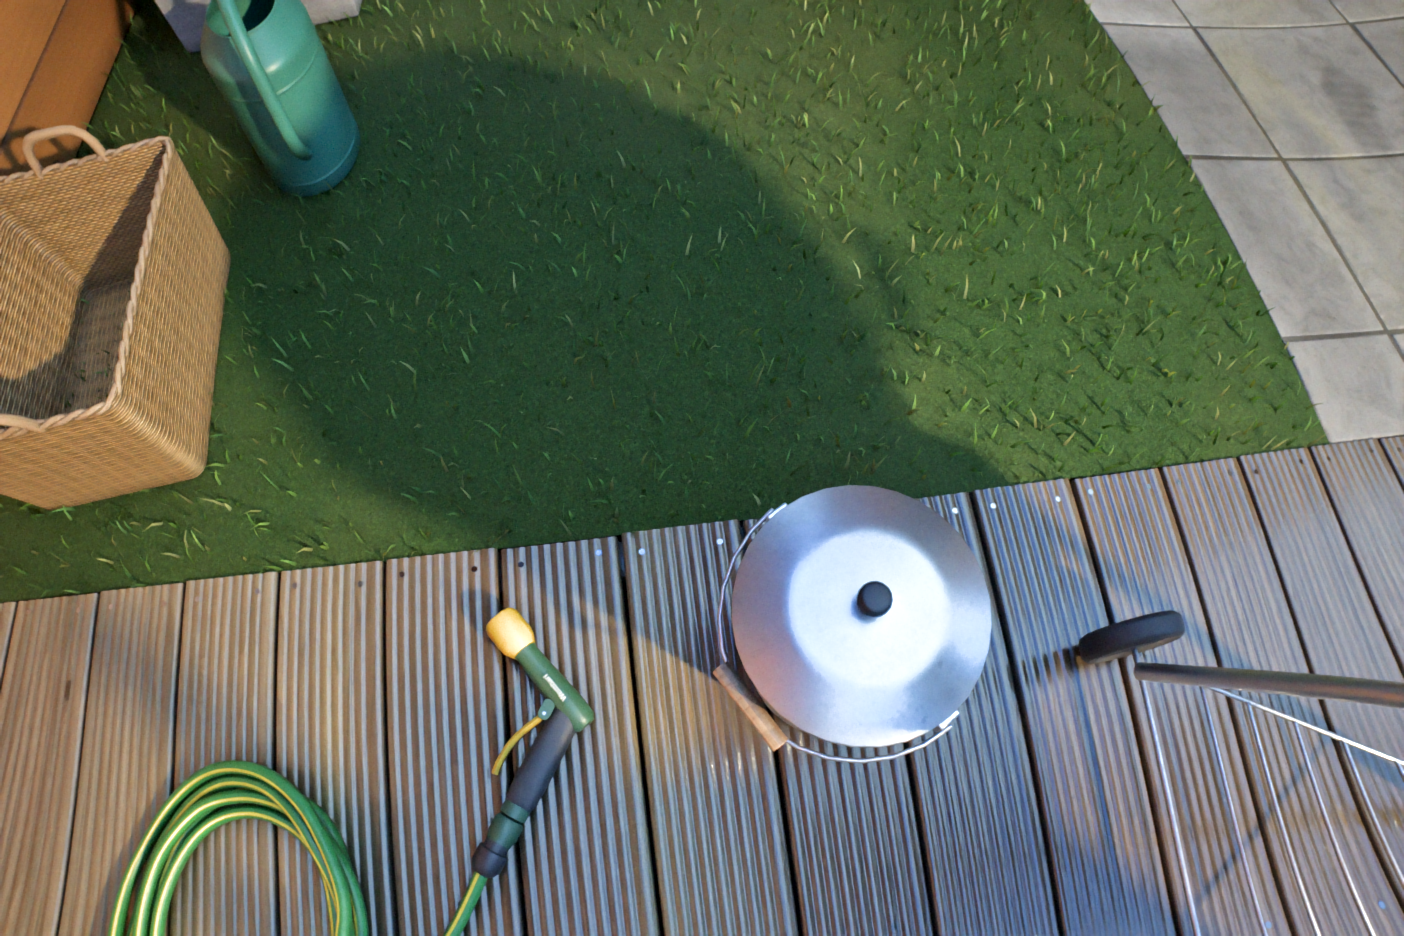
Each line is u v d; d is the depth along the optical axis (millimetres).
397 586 923
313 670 880
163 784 821
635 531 943
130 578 921
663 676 880
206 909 766
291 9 969
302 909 773
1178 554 924
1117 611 897
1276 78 1321
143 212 1016
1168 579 912
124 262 1085
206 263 1030
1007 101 1232
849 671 640
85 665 877
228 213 1149
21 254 976
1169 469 973
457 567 931
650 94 1243
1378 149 1241
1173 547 929
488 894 786
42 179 920
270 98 913
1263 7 1419
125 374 783
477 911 777
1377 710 835
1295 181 1206
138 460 886
